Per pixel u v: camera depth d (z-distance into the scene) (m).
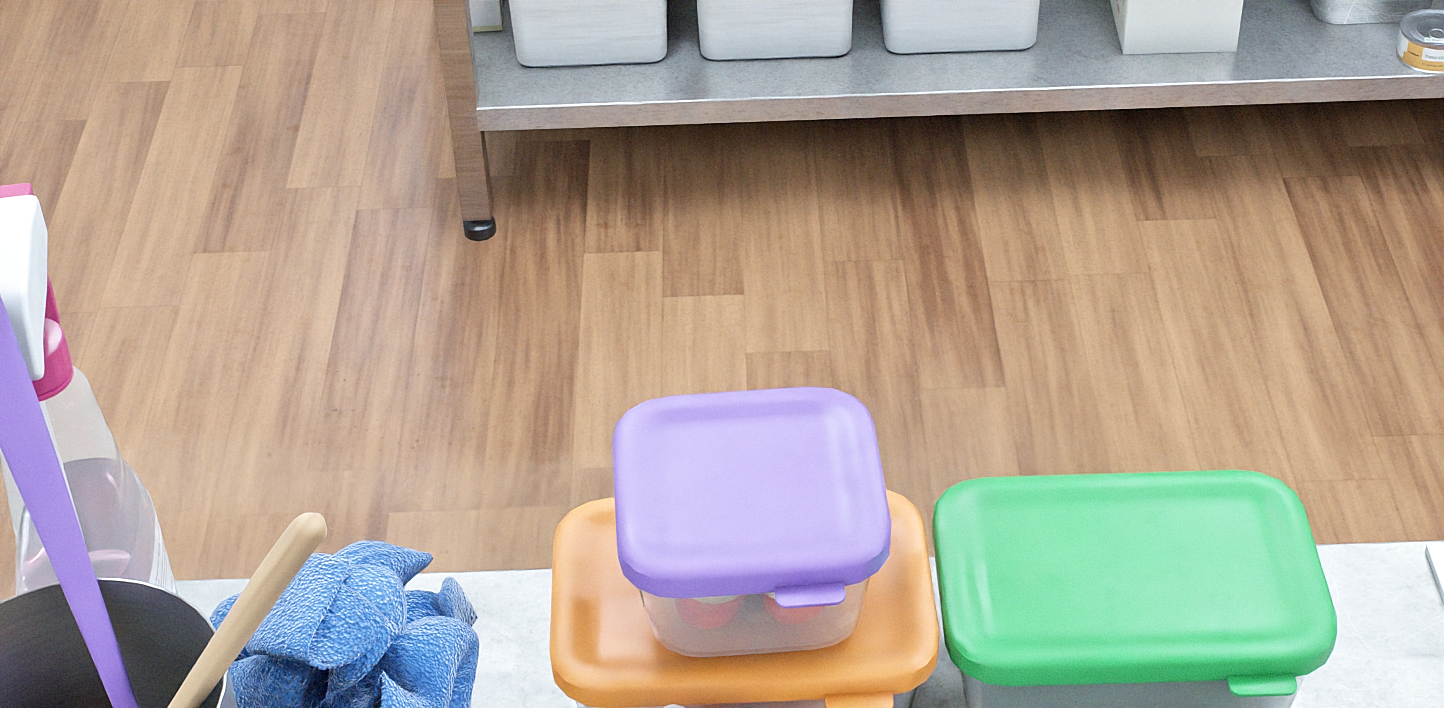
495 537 2.461
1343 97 2.748
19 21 3.329
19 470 0.912
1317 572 1.038
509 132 3.060
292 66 3.207
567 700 1.089
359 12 3.313
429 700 1.029
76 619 0.925
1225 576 1.043
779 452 1.020
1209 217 2.857
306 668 1.038
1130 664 1.001
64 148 3.069
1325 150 2.959
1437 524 2.424
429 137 3.058
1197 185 2.910
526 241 2.870
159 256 2.874
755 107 2.750
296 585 1.037
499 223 2.902
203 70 3.208
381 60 3.211
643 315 2.747
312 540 0.820
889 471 2.519
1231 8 2.743
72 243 2.902
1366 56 2.764
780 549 0.972
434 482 2.532
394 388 2.659
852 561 0.962
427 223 2.908
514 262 2.838
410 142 3.050
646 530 0.982
